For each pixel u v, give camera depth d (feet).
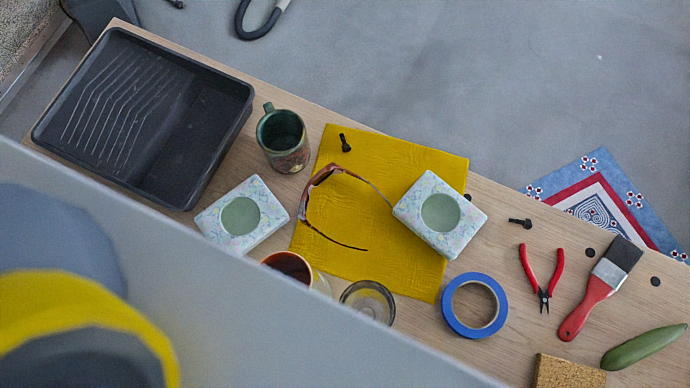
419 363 0.563
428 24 7.006
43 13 7.149
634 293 2.999
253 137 3.347
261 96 3.441
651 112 6.544
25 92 6.755
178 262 0.602
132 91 3.316
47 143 3.229
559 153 6.384
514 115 6.557
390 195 3.206
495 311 2.936
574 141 6.432
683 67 6.742
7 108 6.687
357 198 3.203
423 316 2.974
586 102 6.601
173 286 0.594
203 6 7.149
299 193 3.221
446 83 6.716
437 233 2.993
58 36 7.026
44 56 6.929
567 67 6.766
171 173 3.265
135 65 3.363
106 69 3.334
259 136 2.982
